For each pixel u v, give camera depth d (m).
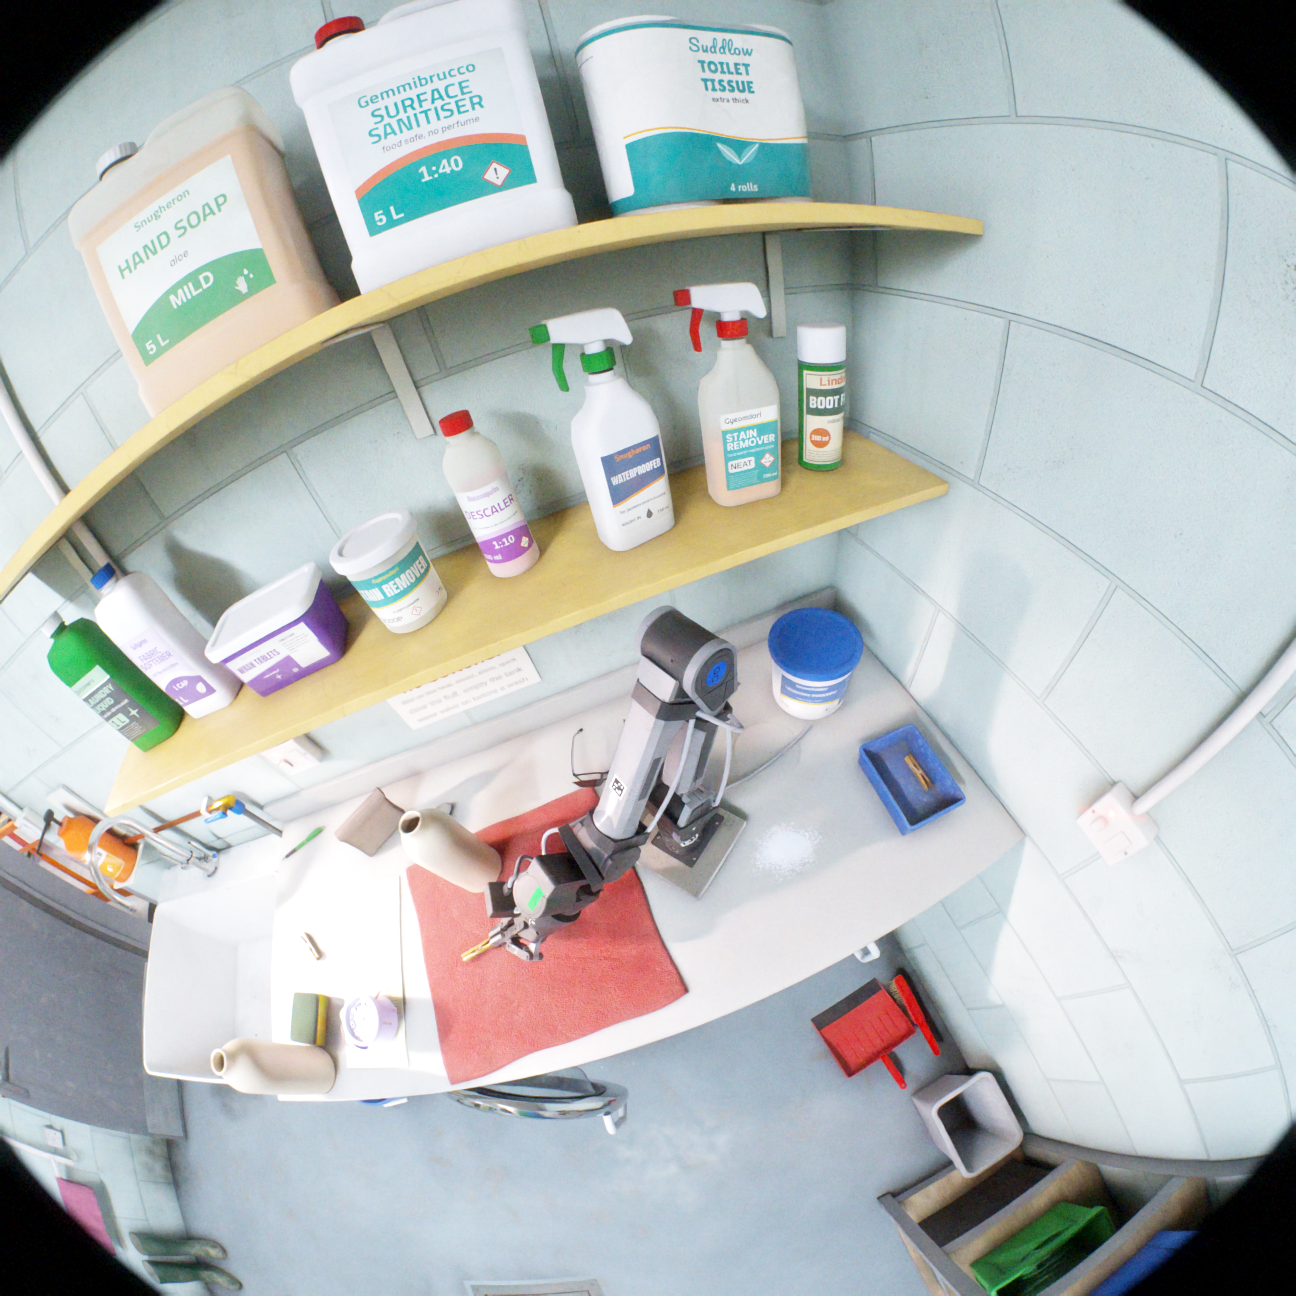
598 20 0.223
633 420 0.446
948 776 0.646
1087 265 0.229
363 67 0.137
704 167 0.275
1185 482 0.238
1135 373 0.243
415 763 0.879
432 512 0.585
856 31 0.222
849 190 0.428
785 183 0.299
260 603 0.466
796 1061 1.018
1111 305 0.230
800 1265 0.546
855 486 0.560
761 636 0.974
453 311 0.429
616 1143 0.921
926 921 0.985
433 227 0.252
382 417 0.479
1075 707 0.452
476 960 0.626
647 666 0.434
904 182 0.350
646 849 0.702
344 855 0.791
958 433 0.496
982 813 0.632
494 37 0.151
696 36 0.183
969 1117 0.736
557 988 0.584
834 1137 0.829
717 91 0.226
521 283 0.433
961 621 0.626
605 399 0.426
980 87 0.181
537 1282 0.569
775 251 0.475
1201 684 0.270
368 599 0.473
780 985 0.539
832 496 0.551
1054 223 0.231
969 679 0.647
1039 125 0.166
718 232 0.365
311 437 0.458
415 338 0.434
